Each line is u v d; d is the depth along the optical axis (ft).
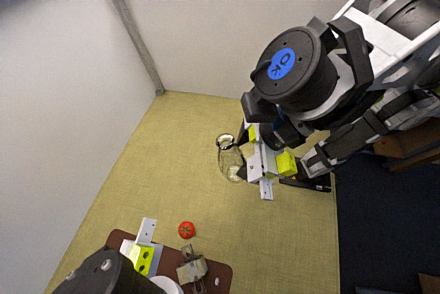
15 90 0.978
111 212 1.753
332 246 1.518
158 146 2.182
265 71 0.418
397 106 0.791
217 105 2.525
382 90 0.389
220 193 1.841
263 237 1.595
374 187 4.331
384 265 3.383
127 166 2.044
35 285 1.284
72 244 1.583
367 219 3.917
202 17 1.568
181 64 2.192
